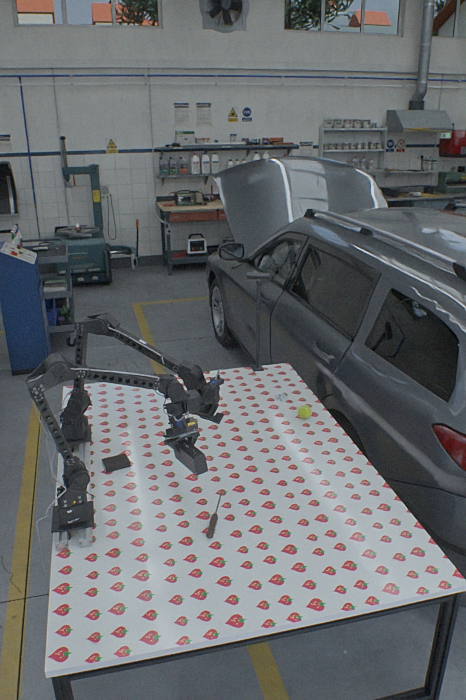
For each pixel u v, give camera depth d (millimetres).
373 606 1637
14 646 2339
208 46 7393
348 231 3257
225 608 1632
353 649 2324
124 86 7312
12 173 7177
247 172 5341
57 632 1552
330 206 5258
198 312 6316
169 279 7576
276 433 2532
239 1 7357
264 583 1720
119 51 7147
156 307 6488
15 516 3119
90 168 7290
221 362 5049
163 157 7761
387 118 8322
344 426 2820
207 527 1958
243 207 5122
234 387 2959
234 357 5150
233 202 5145
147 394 2891
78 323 2184
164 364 2176
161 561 1808
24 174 7386
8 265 4481
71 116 7280
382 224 3295
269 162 5444
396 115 8080
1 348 5382
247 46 7514
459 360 2125
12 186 7358
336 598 1662
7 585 2652
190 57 7386
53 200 7596
